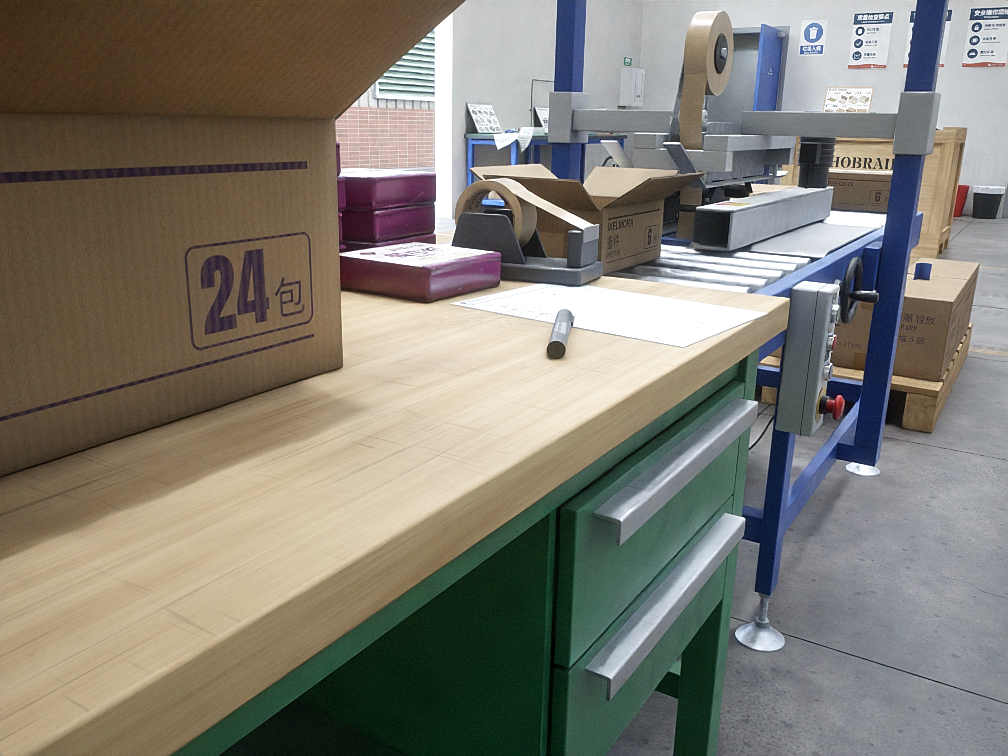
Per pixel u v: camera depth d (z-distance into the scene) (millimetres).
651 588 884
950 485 2356
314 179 675
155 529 446
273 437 577
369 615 441
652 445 842
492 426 607
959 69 9602
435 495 493
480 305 998
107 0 422
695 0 10944
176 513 464
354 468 529
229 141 601
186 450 552
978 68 9506
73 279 521
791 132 1845
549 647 734
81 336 531
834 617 1709
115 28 445
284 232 658
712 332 891
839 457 1948
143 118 543
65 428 532
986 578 1870
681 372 783
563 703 747
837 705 1449
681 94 1815
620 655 784
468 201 1187
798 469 2445
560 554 713
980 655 1595
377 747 1071
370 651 845
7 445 503
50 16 414
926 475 2421
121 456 540
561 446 597
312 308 697
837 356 2950
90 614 369
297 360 693
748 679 1512
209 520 457
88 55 456
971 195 9816
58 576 399
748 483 2342
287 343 680
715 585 1096
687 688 1210
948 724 1408
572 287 1119
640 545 834
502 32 8688
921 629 1674
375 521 460
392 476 518
